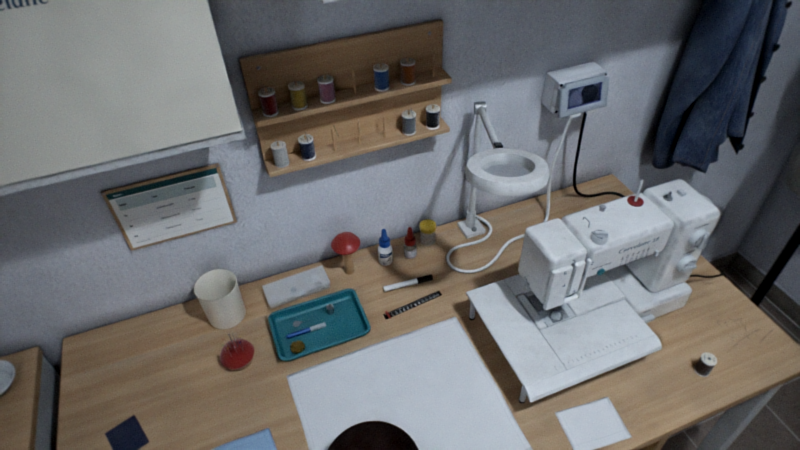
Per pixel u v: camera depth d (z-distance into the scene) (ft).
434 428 3.544
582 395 3.687
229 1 3.051
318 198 4.196
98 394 3.775
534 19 3.885
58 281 3.802
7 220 3.382
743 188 6.540
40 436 3.743
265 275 4.509
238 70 3.322
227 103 2.706
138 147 2.680
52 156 2.551
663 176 5.747
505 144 4.575
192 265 4.156
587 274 3.446
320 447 3.471
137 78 2.470
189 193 3.719
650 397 3.664
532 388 3.423
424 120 4.037
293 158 3.744
